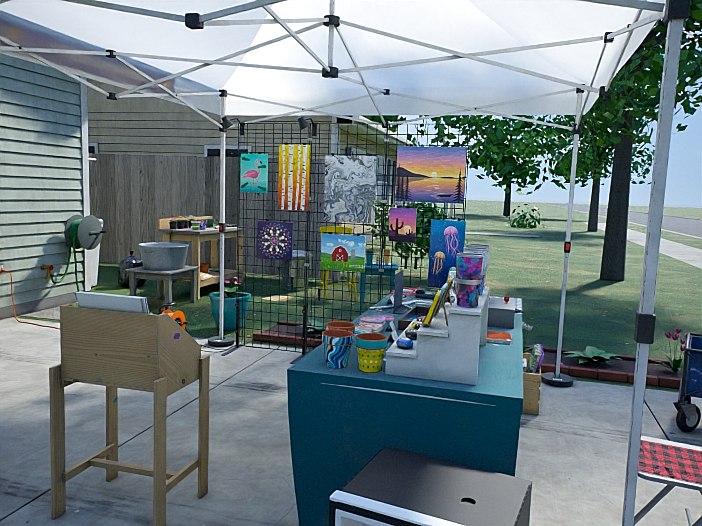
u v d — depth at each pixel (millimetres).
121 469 2477
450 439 1874
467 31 3756
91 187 9636
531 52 3865
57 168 6262
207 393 2545
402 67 4135
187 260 9295
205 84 4650
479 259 1893
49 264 6227
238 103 4865
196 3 3338
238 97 4860
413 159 4362
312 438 2016
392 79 4305
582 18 2719
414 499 1504
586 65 3618
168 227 7192
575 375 4504
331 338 1980
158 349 2210
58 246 6341
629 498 1649
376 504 1456
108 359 2275
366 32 3867
